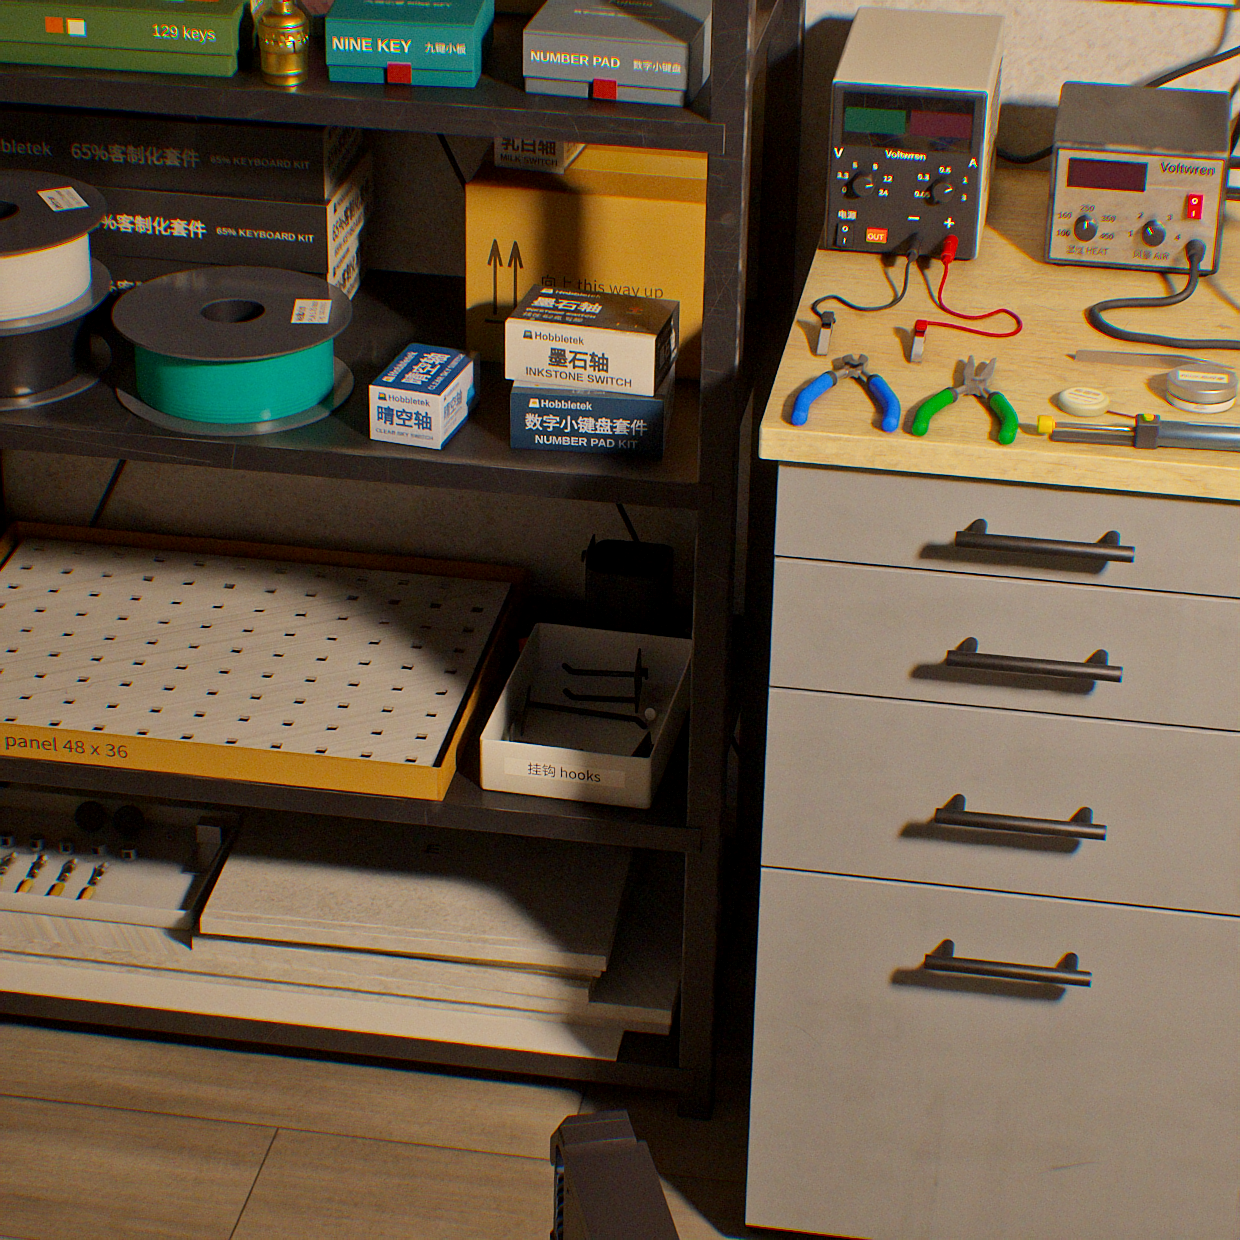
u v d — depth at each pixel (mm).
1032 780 2485
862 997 2602
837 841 2540
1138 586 2396
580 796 2800
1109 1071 2594
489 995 2927
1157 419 2349
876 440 2364
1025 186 2826
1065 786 2483
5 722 2871
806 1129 2671
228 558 3153
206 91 2535
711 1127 2897
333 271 2863
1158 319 2567
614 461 2652
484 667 2944
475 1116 2907
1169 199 2610
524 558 3142
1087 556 2355
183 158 2815
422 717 2888
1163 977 2545
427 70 2537
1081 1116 2618
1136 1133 2617
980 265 2662
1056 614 2418
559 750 2783
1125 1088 2599
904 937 2570
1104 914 2529
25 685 2929
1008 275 2644
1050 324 2554
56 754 2846
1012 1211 2673
